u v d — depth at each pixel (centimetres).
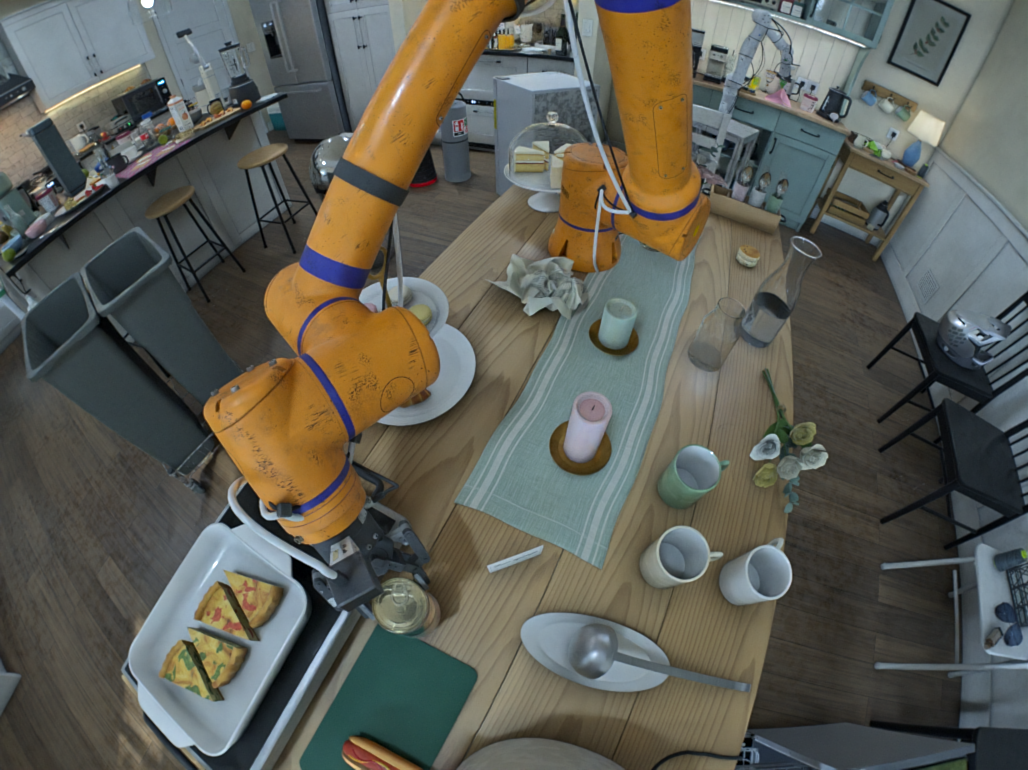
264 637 42.8
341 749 39.3
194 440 124.9
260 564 48.8
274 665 37.6
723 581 52.4
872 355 182.3
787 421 65.3
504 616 52.6
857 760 45.6
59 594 99.0
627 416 73.1
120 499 129.3
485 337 84.9
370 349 36.4
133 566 112.9
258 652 41.4
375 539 39.7
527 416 73.2
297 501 32.0
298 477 31.6
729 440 69.8
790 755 59.7
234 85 173.5
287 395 31.0
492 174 291.1
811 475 140.9
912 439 148.3
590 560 57.5
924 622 97.6
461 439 70.5
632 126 51.6
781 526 59.0
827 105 188.1
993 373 119.2
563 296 88.8
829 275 226.6
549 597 54.3
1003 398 110.6
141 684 32.6
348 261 40.6
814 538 124.8
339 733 40.6
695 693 44.4
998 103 114.7
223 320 196.6
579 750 37.3
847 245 254.9
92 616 97.3
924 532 119.7
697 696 44.1
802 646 101.6
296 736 39.8
